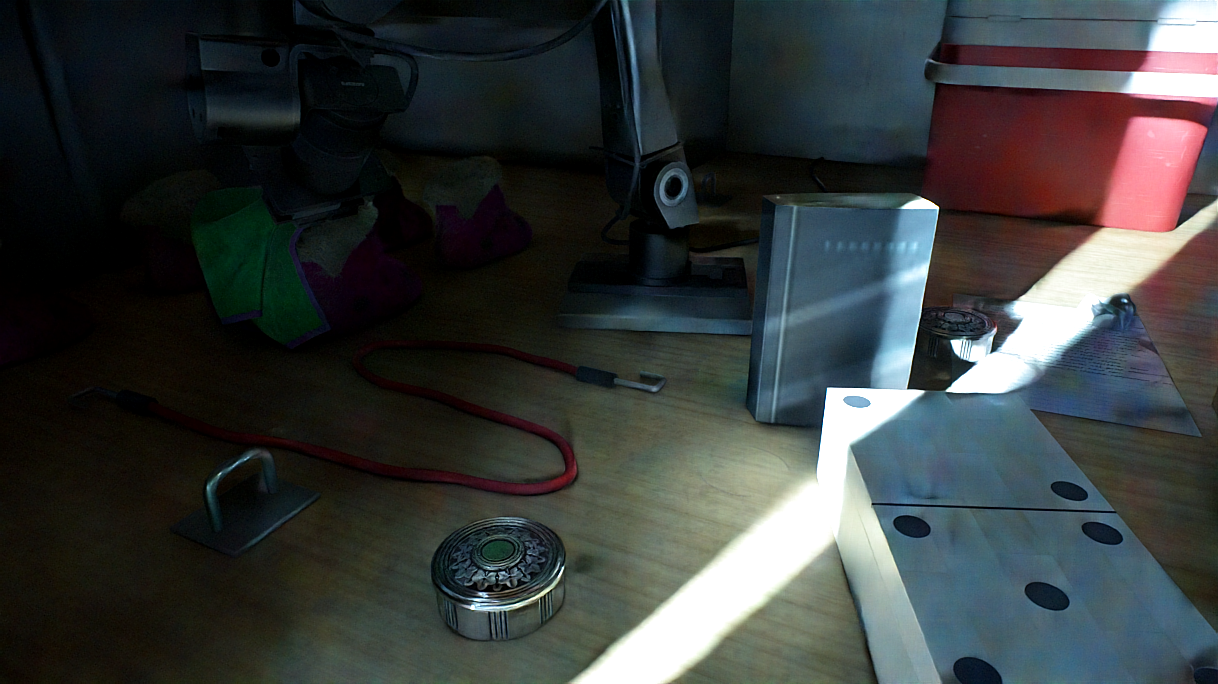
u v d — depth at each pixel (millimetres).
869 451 452
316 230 721
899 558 369
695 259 925
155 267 845
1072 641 323
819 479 541
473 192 903
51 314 728
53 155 845
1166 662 313
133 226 849
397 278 806
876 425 478
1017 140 1103
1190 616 335
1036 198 1122
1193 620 333
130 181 926
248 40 520
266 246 714
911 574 359
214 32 988
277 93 533
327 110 560
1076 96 1052
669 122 753
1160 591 349
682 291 816
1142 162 1049
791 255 552
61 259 872
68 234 874
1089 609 339
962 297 857
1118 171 1065
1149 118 1026
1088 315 794
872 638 400
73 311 757
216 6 984
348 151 594
